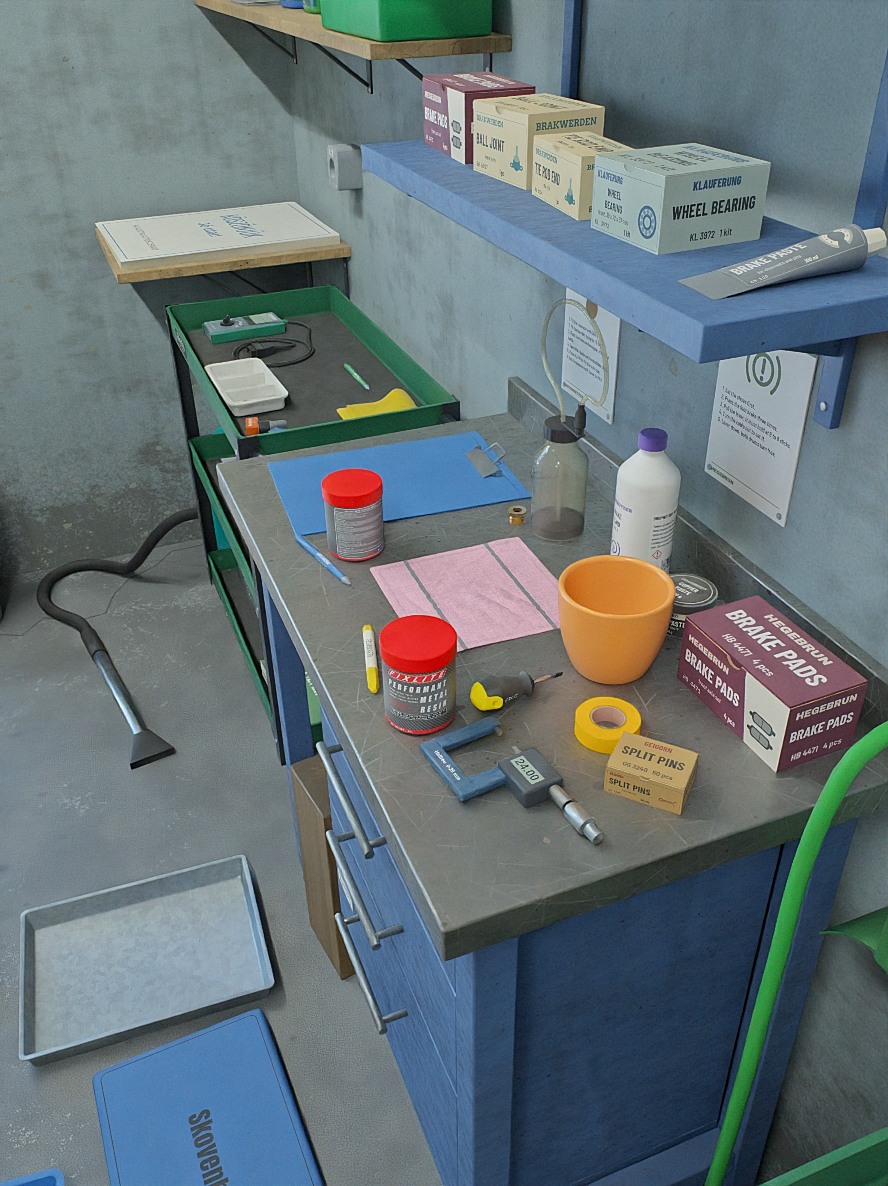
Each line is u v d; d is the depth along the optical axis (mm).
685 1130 1345
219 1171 1492
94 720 2397
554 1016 1085
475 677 1090
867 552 990
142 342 2741
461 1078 1049
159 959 1837
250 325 2257
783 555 1112
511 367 1673
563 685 1076
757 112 1002
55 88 2377
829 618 1063
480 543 1325
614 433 1401
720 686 1013
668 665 1102
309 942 1864
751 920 1136
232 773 2238
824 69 911
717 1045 1257
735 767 968
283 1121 1552
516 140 1106
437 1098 1206
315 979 1798
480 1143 1069
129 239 2371
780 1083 1271
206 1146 1522
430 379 1887
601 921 1028
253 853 2044
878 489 958
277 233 2398
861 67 872
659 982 1130
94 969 1822
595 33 1237
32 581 2913
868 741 685
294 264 2787
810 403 1020
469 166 1225
